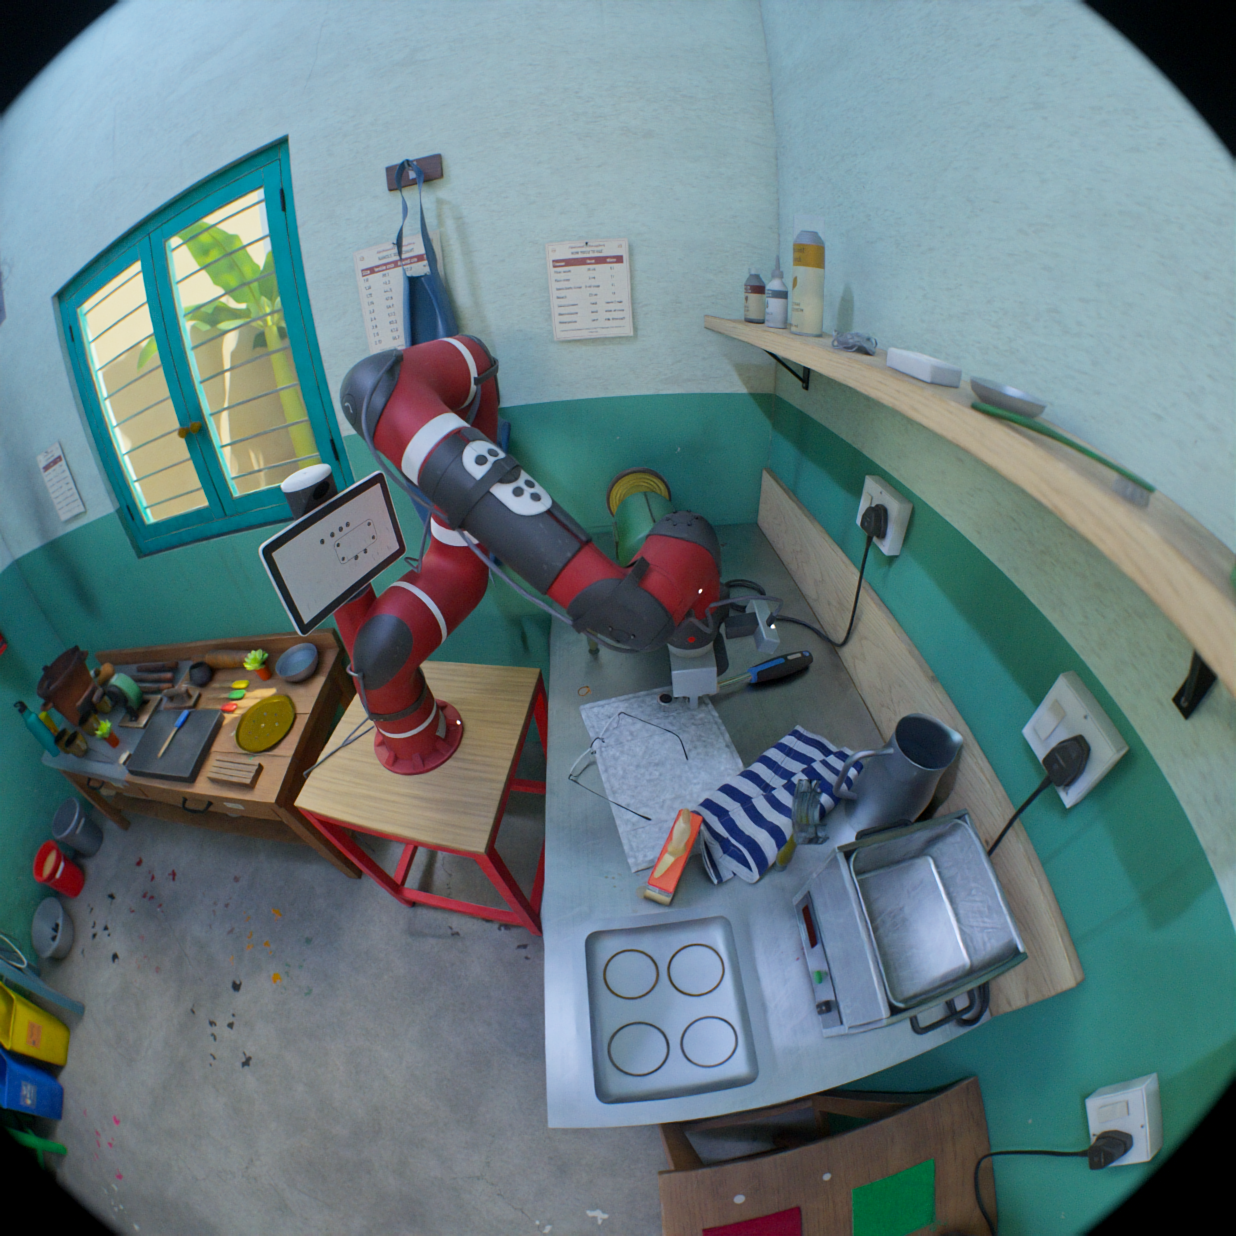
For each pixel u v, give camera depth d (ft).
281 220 2.192
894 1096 1.342
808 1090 1.006
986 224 0.913
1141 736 0.715
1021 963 0.958
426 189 2.218
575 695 2.616
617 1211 1.718
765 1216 0.709
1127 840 0.696
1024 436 0.778
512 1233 1.500
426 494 1.581
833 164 1.612
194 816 4.306
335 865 4.081
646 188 2.336
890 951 1.159
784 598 3.162
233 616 4.336
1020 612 1.270
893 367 1.315
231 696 4.013
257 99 1.363
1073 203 0.517
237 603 4.234
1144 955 0.474
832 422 2.523
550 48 1.567
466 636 4.683
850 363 1.271
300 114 1.587
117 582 3.870
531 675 3.660
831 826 1.862
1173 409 0.500
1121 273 0.491
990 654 1.447
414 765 2.974
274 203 2.083
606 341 3.050
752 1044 1.161
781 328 2.290
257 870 4.252
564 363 3.138
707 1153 2.122
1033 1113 0.543
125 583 3.896
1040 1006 0.816
